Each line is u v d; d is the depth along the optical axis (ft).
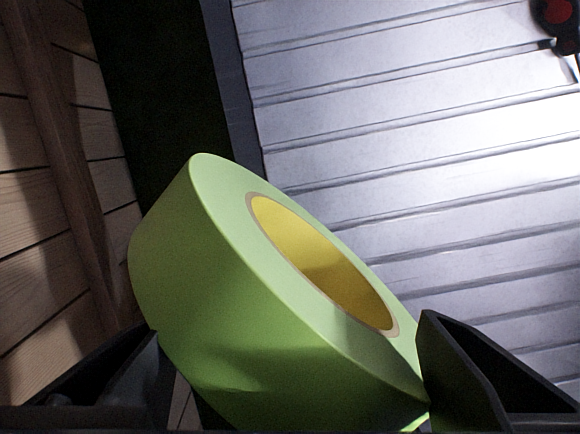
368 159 1.385
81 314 2.766
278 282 0.330
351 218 1.431
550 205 1.427
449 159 1.427
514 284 1.493
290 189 1.446
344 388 0.318
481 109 1.389
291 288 0.340
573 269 1.483
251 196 0.509
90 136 3.388
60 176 2.749
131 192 4.013
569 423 0.269
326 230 0.706
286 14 1.280
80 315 2.753
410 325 0.563
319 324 0.319
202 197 0.368
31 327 2.264
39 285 2.398
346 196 1.413
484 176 1.402
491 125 1.363
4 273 2.142
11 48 2.566
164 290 0.353
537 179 1.406
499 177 1.403
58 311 2.588
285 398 0.320
